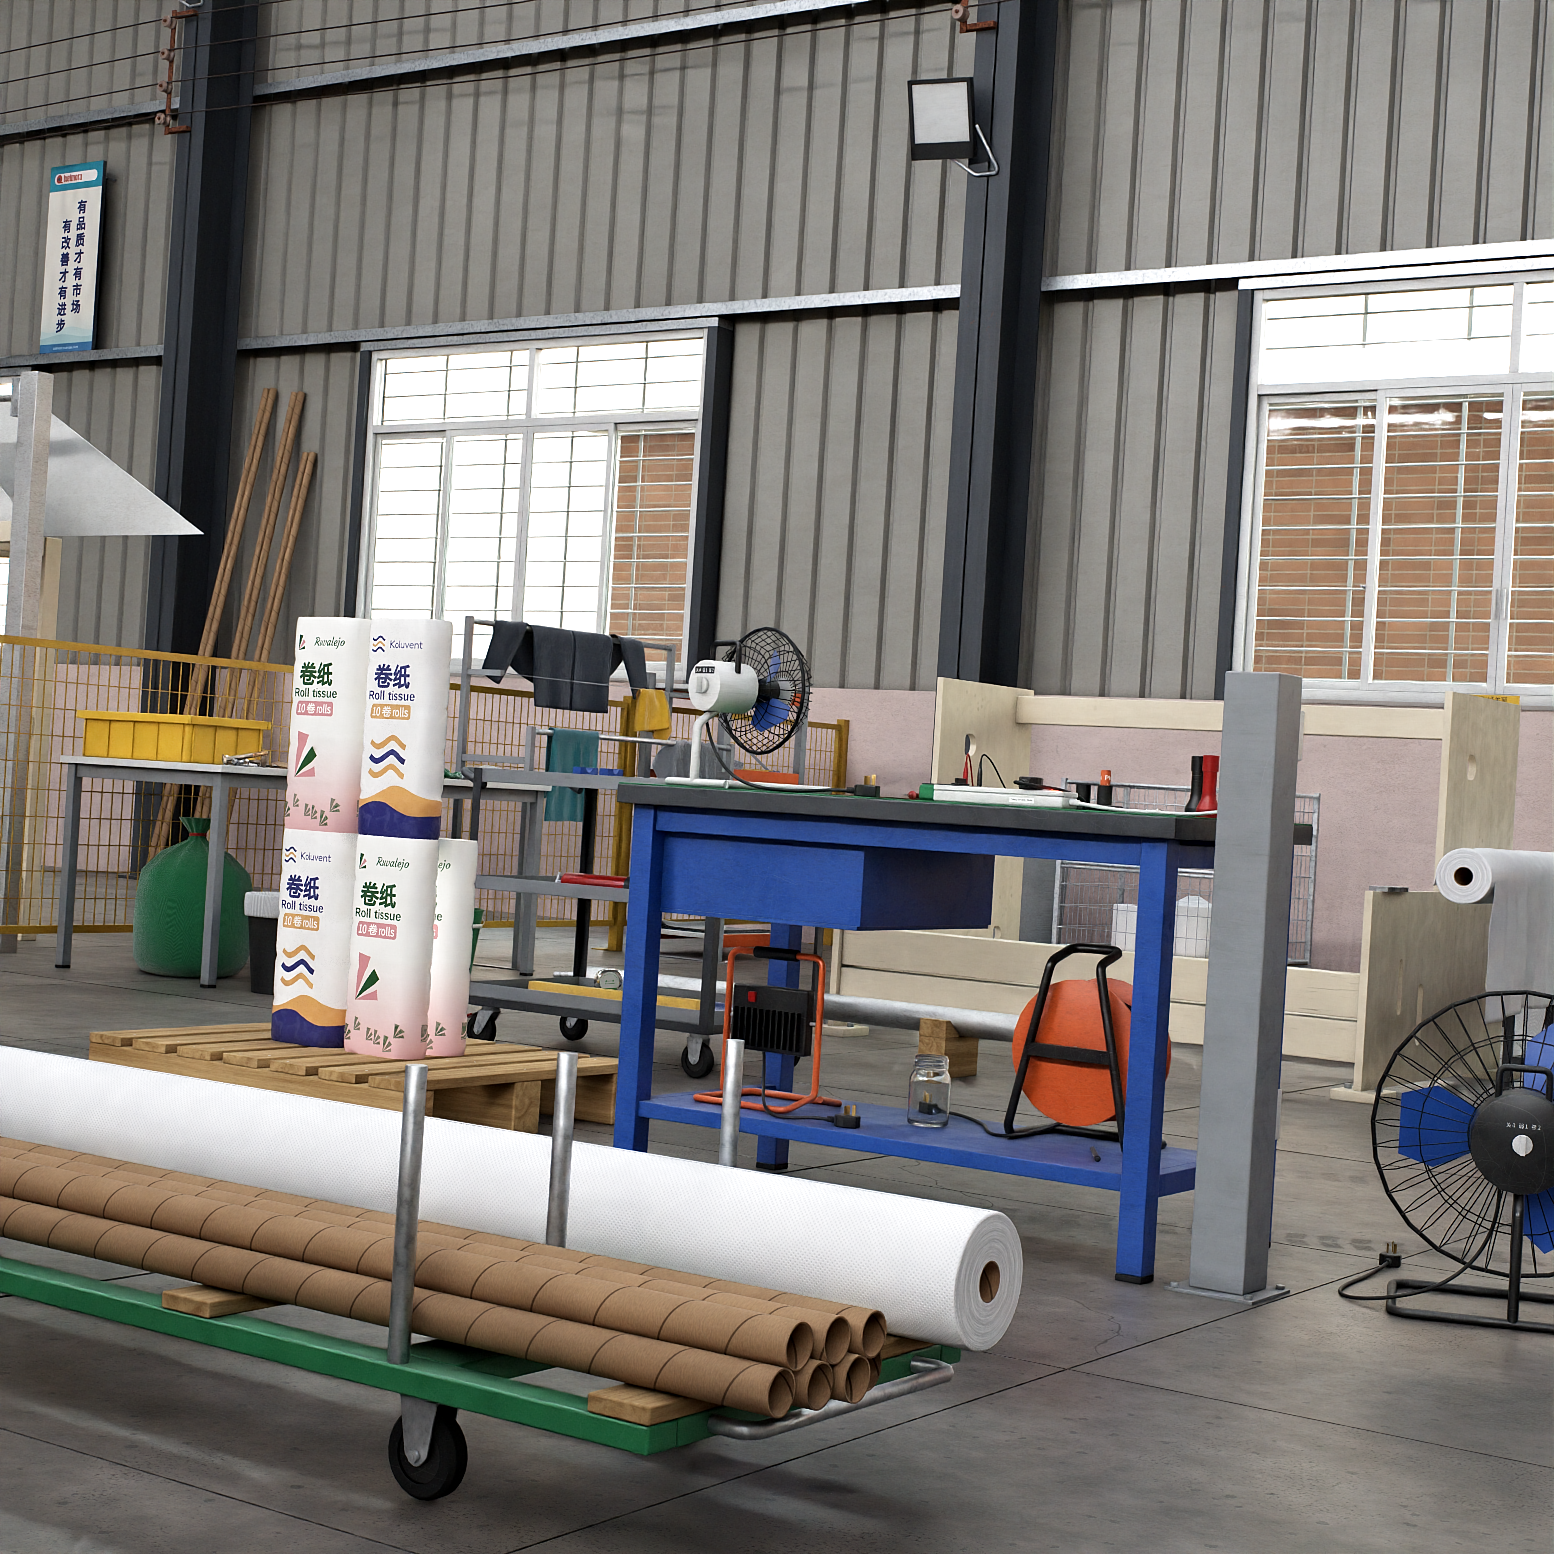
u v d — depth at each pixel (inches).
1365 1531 111.31
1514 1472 123.34
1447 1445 127.98
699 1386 97.93
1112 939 460.94
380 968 223.59
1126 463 507.28
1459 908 313.45
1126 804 477.26
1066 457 515.15
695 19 566.34
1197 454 499.01
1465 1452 126.75
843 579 545.08
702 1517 107.18
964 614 501.39
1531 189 463.50
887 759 528.80
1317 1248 185.73
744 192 564.75
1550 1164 159.57
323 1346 107.68
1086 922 466.44
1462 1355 150.49
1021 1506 111.91
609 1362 100.47
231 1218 114.74
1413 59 476.37
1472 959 318.35
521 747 586.35
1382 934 291.97
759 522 558.47
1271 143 492.23
